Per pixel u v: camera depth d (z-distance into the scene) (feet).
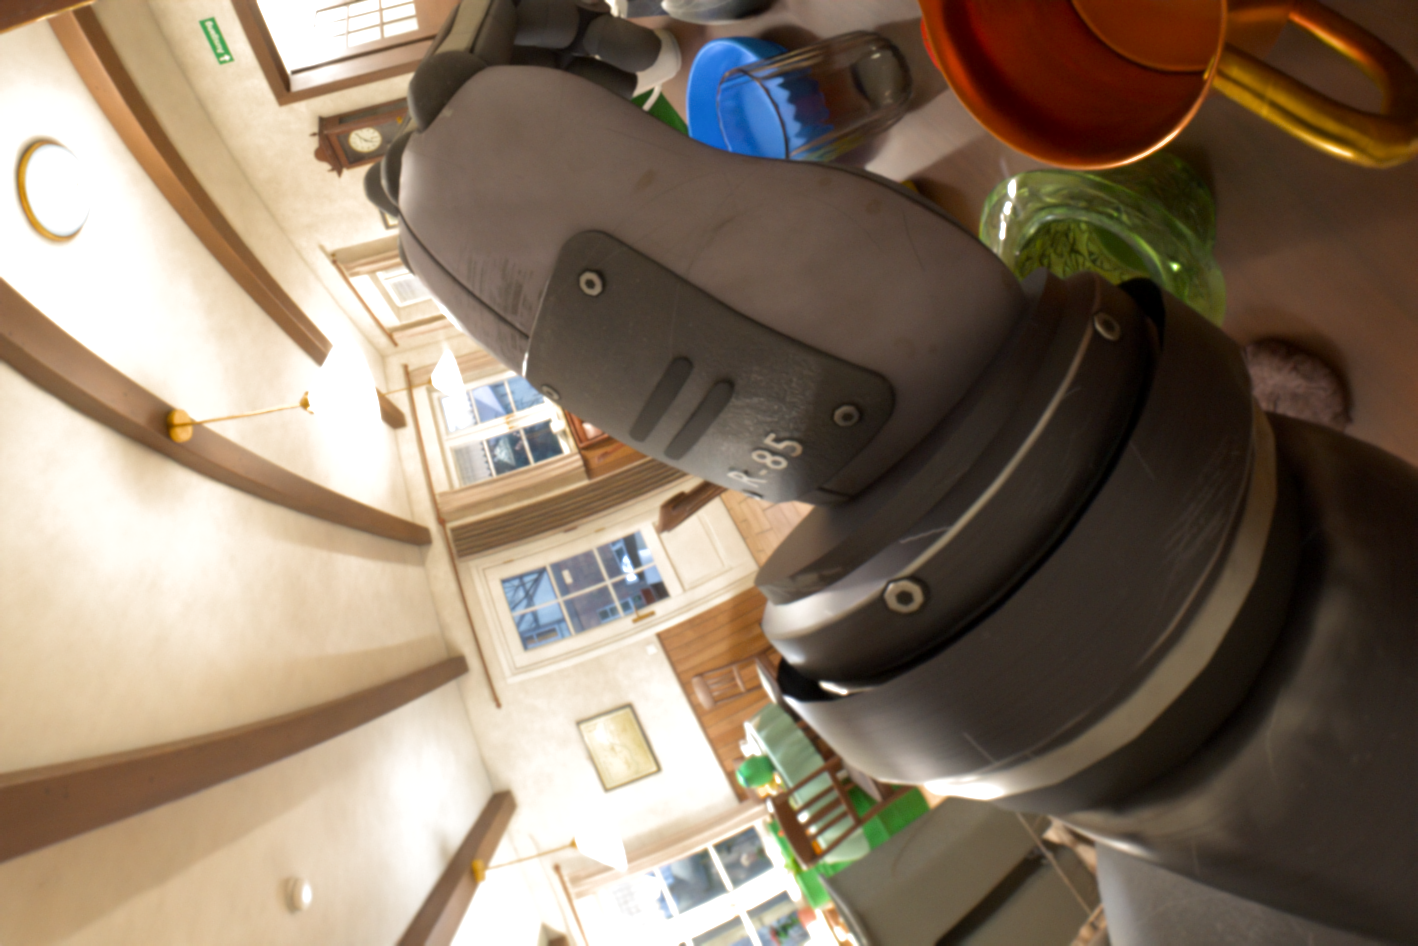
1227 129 0.372
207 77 8.467
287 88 9.328
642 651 8.216
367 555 7.691
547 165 0.198
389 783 3.422
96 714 1.382
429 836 3.026
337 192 11.008
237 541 4.536
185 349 5.635
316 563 5.924
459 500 11.440
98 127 5.320
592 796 5.181
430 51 0.287
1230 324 0.352
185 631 2.809
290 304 9.074
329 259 12.044
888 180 0.185
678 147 0.202
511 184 0.200
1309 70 0.273
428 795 3.793
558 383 0.201
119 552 2.753
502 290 0.205
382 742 4.046
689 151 0.200
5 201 3.369
